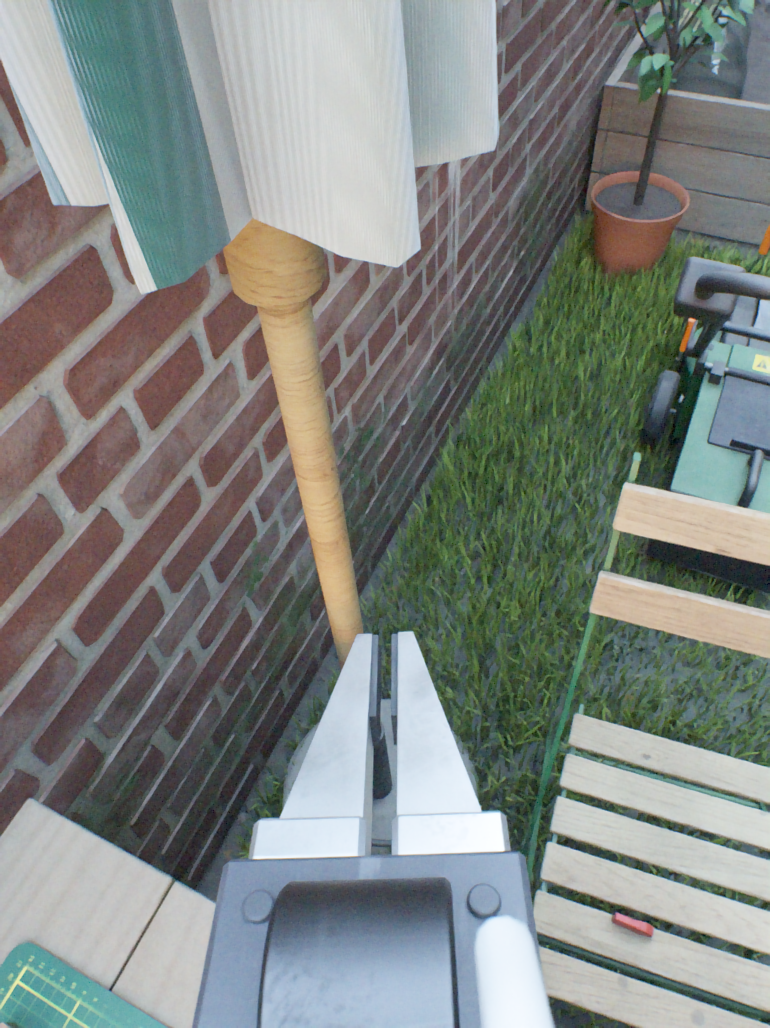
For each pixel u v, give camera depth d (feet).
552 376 6.434
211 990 0.414
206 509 2.953
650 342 6.438
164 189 0.992
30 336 1.882
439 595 5.112
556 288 7.132
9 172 1.683
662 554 5.004
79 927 1.794
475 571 5.251
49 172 1.203
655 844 2.718
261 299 1.442
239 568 3.372
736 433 4.696
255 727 4.176
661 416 5.467
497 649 4.891
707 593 4.971
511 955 0.189
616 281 6.948
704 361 4.974
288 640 4.224
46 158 1.184
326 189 1.038
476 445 5.786
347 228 1.069
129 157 0.942
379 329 3.993
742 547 2.188
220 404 2.793
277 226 1.163
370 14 0.840
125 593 2.619
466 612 5.070
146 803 3.238
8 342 1.825
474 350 5.904
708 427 4.771
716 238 7.601
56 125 1.136
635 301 6.730
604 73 7.128
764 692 4.611
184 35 0.924
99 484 2.310
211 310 2.561
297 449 1.854
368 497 4.687
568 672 4.538
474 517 5.321
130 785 3.057
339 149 0.981
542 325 6.811
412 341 4.514
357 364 3.857
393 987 0.356
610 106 7.089
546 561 5.003
